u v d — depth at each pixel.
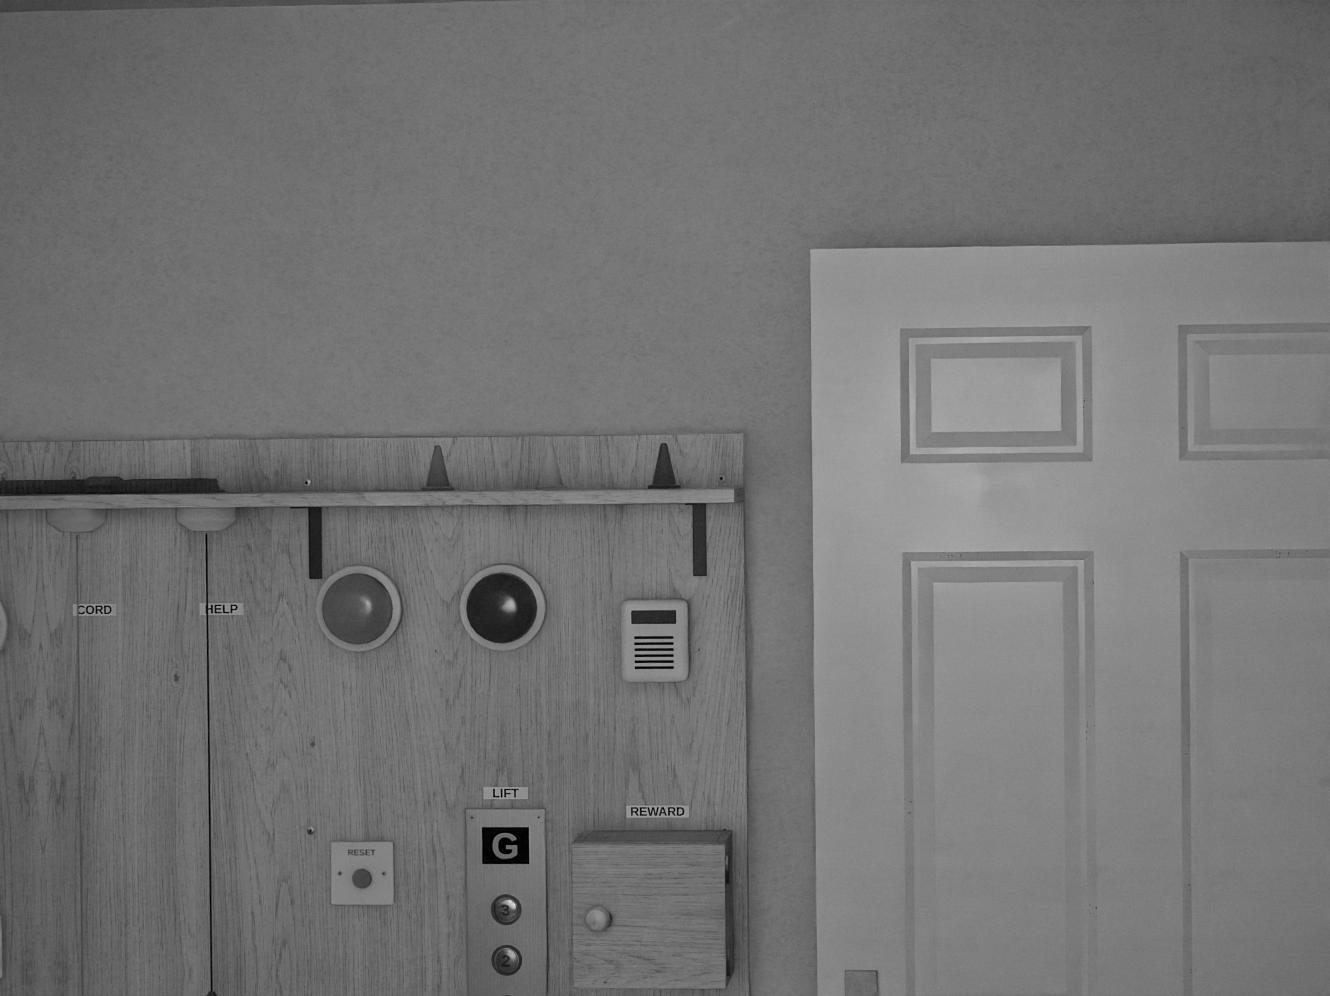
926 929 4.247
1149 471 4.212
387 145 4.451
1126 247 4.211
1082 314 4.217
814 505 4.248
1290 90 4.349
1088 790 4.228
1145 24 4.364
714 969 4.226
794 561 4.410
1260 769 4.206
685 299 4.419
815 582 4.249
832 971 4.253
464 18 4.440
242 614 4.423
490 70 4.438
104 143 4.483
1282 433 4.201
